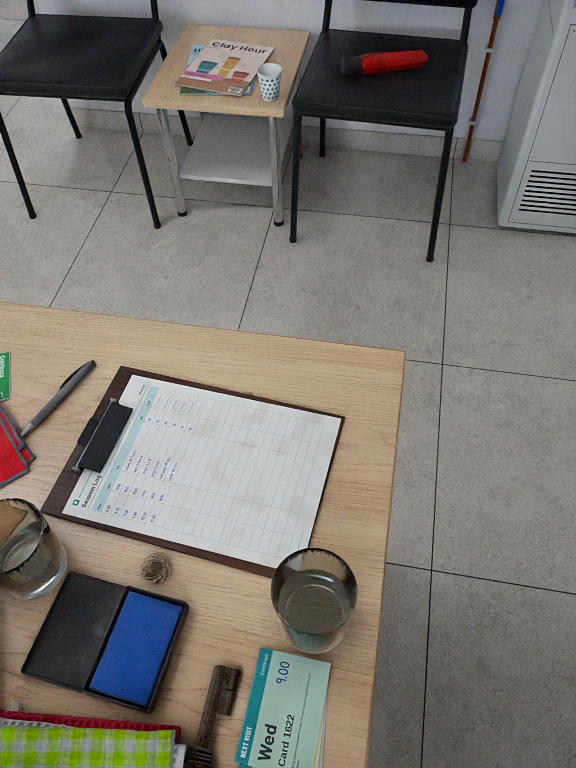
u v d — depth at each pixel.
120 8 2.141
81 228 2.184
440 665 1.336
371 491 0.765
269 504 0.754
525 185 1.959
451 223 2.142
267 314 1.928
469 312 1.908
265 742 0.611
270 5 2.045
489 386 1.748
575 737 1.252
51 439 0.822
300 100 1.729
